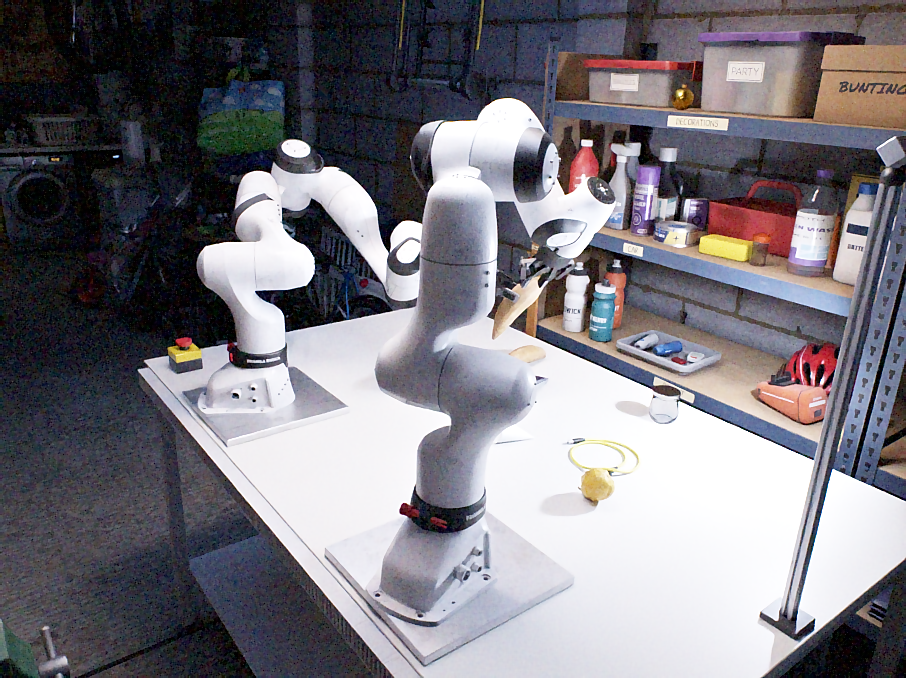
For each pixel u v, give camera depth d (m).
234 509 2.920
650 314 2.592
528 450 1.610
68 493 2.985
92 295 5.117
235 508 2.927
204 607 2.398
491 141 1.006
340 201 1.809
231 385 1.673
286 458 1.540
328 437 1.632
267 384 1.679
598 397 1.884
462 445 1.070
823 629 1.134
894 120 1.531
